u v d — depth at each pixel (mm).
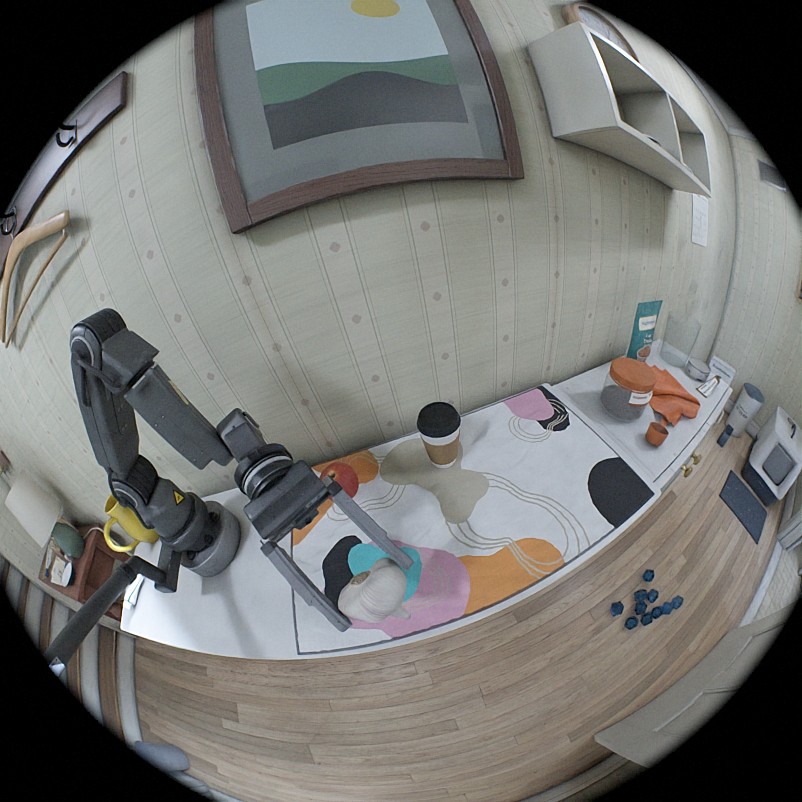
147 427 334
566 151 241
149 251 194
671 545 622
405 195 267
